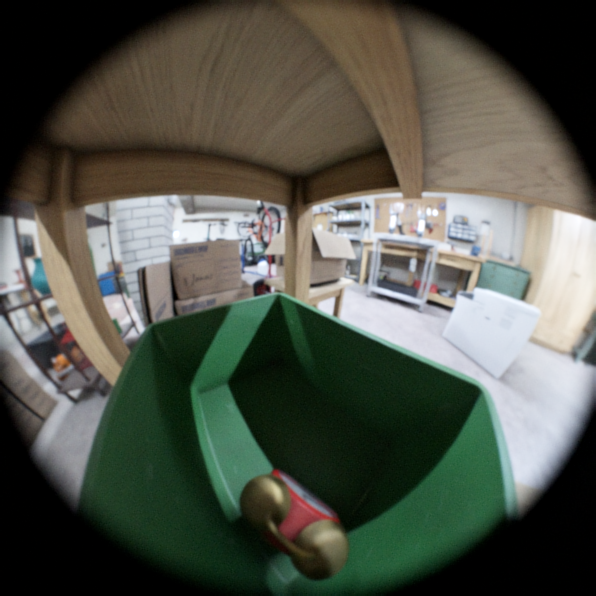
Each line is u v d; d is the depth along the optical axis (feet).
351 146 0.395
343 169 0.565
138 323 2.185
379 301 4.926
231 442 0.409
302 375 0.977
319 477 0.270
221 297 2.168
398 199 5.388
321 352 0.734
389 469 0.210
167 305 1.286
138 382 0.186
